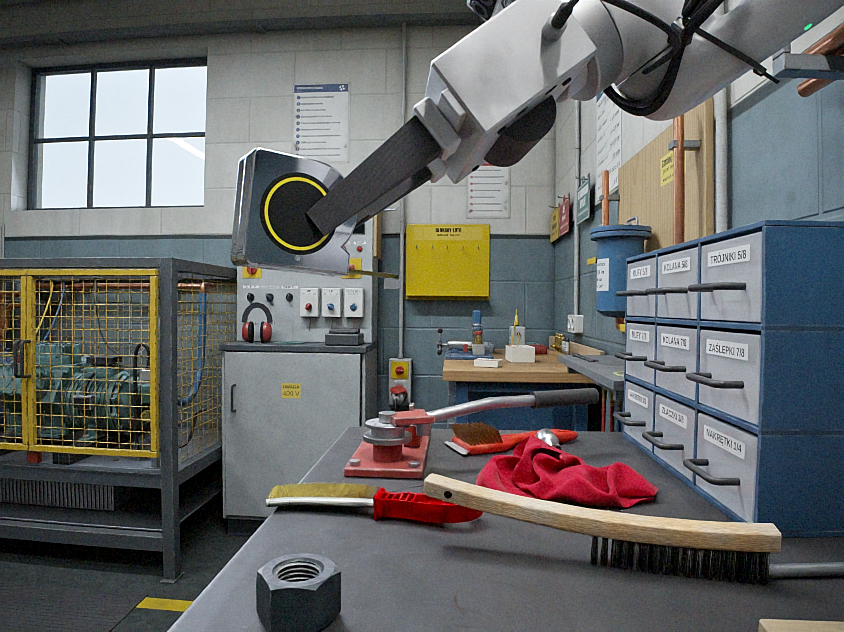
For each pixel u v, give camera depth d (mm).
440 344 2355
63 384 2383
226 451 2530
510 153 349
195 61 3071
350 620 364
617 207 1733
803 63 586
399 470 675
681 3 320
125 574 2153
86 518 2249
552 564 449
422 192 2874
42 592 1968
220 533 2595
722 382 527
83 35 2911
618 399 1137
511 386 1886
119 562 2254
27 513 2269
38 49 3002
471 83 284
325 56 2896
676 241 1099
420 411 745
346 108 2891
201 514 2827
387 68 2876
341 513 559
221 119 2938
